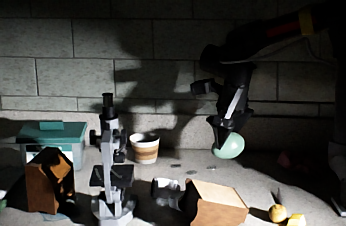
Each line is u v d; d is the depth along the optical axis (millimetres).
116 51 2364
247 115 2182
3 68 2427
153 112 2403
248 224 2001
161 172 2273
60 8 2349
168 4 2302
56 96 2432
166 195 2109
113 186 2023
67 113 2426
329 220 2007
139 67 2368
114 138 2021
